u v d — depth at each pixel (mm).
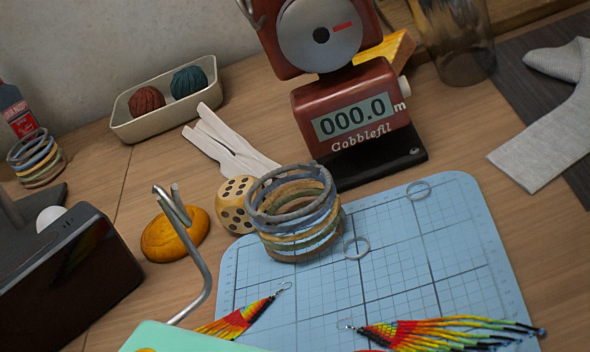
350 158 547
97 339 515
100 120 924
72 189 776
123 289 542
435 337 355
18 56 894
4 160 979
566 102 460
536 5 583
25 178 824
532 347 309
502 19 595
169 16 847
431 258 411
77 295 520
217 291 498
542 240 372
